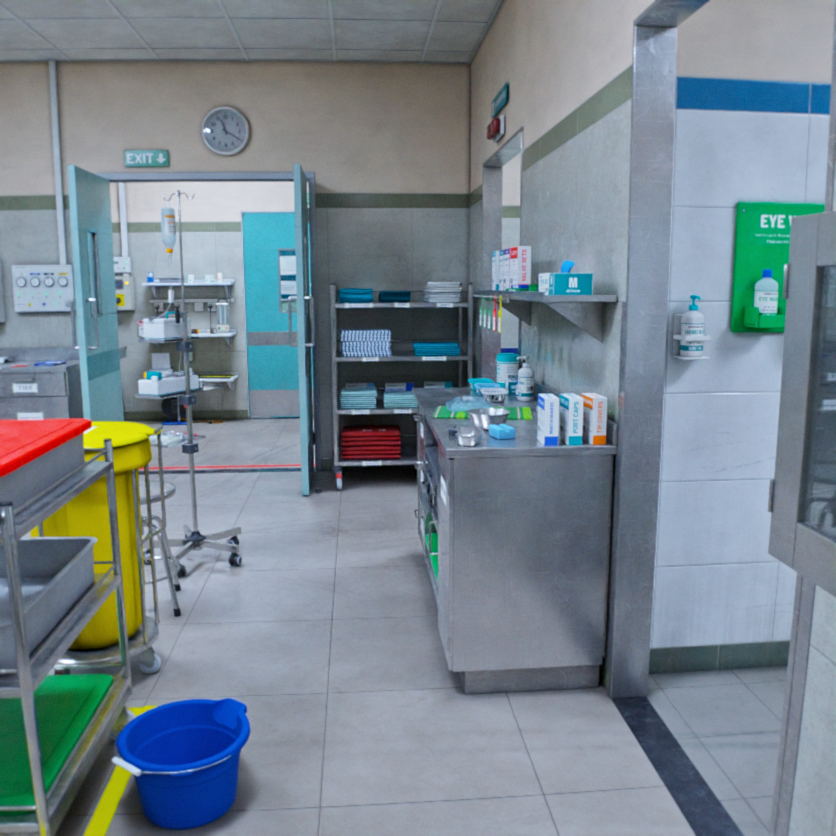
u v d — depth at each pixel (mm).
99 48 4955
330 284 5045
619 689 2570
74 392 5216
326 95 5384
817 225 1019
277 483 5452
